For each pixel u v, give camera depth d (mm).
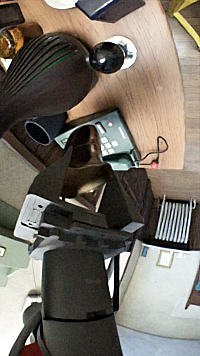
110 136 322
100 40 156
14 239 256
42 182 78
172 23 369
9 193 331
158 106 239
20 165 366
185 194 1936
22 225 86
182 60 560
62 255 76
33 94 135
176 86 187
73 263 72
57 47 117
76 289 57
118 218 129
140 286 1554
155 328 871
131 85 221
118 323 1140
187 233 1634
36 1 74
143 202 1746
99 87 247
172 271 1518
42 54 113
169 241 1868
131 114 282
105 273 81
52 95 155
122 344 584
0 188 304
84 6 63
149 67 177
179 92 194
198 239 1643
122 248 95
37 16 109
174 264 1583
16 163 353
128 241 100
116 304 66
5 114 117
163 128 280
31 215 78
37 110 161
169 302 1159
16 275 296
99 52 114
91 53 121
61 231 74
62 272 66
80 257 78
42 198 69
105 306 54
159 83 196
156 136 309
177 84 183
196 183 1583
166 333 715
